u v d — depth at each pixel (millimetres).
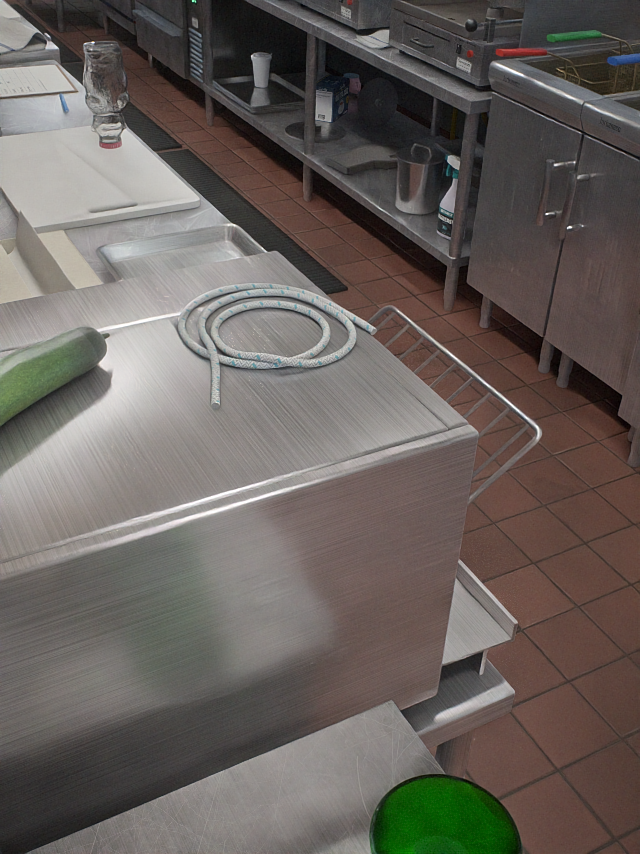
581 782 1813
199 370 834
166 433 757
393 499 767
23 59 2401
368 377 834
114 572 667
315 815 742
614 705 1963
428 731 956
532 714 1938
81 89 2221
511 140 2767
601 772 1833
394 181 3725
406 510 782
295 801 751
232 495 699
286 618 782
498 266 2966
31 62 2386
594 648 2086
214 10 4594
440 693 992
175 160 4361
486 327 3215
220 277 979
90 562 652
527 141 2707
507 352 3096
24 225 1377
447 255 3200
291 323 907
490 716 999
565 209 2550
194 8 4647
